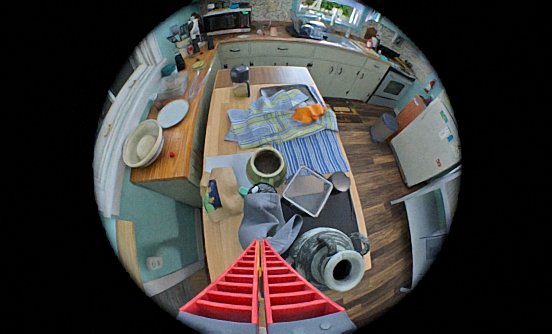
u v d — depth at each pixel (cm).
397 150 169.0
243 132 63.3
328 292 107.6
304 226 50.7
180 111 62.9
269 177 43.1
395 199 153.8
